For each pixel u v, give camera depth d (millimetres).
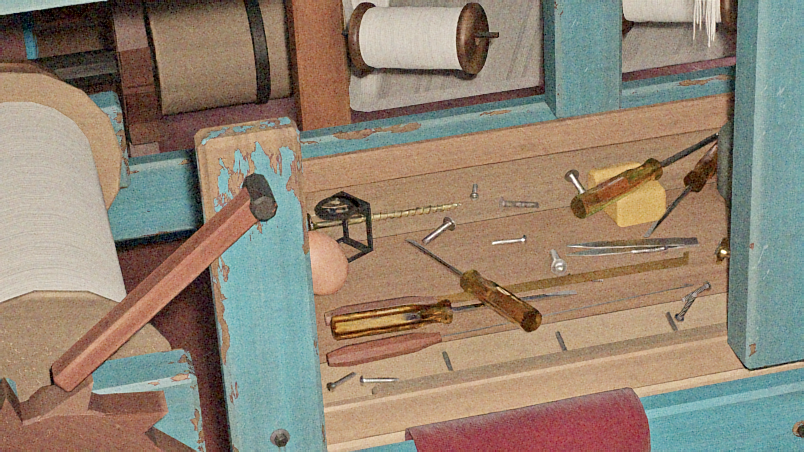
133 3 2087
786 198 1254
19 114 1506
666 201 1589
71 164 1456
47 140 1474
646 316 1432
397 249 1542
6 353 1223
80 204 1399
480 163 1660
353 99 2216
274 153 1124
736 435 1303
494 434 1255
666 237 1536
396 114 3077
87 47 3289
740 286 1298
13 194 1384
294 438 1218
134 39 2093
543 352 1396
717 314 1429
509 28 2108
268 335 1179
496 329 1427
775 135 1230
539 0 2068
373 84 2164
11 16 2187
